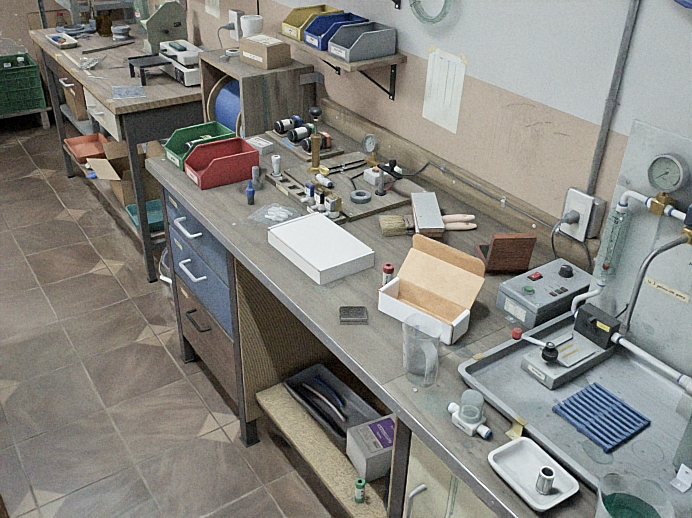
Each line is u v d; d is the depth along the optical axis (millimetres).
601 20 1436
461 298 1407
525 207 1730
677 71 1332
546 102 1617
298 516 1963
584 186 1596
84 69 2869
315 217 1742
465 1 1739
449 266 1440
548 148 1652
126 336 2634
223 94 2527
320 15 2093
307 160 2120
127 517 1944
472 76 1794
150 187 3075
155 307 2799
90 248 3175
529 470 1108
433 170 1992
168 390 2387
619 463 1127
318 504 2000
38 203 3537
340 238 1655
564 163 1625
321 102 2397
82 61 2913
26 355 2524
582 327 1356
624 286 1338
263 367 2046
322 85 2416
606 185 1544
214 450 2163
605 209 1565
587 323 1340
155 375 2451
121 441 2184
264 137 2290
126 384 2408
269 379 2085
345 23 2000
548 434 1178
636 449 1154
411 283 1472
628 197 1241
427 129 2008
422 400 1243
